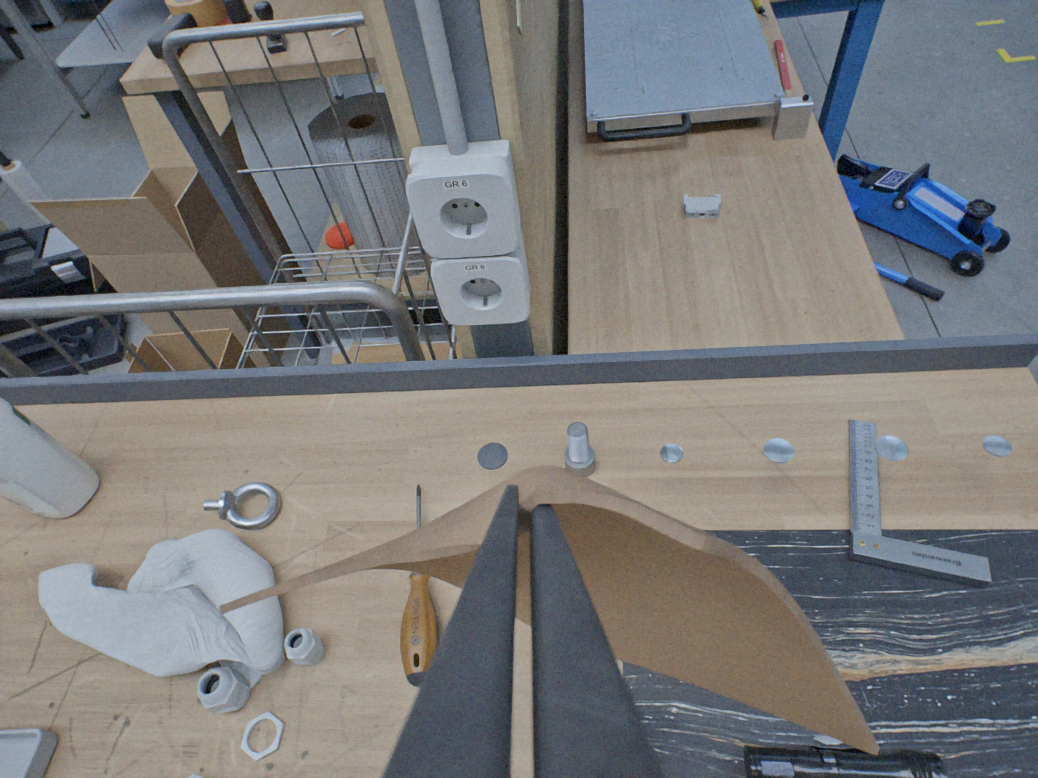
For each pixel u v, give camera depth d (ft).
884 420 2.114
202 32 3.824
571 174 3.111
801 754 1.525
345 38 4.282
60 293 7.188
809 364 2.200
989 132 7.496
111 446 2.445
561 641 0.389
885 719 1.613
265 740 1.764
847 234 2.641
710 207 2.797
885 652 1.701
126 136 9.908
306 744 1.745
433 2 1.396
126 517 2.247
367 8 1.472
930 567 1.772
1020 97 7.802
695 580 0.802
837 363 2.189
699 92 3.108
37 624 2.051
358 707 1.783
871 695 1.647
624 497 0.545
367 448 2.297
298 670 1.863
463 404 2.362
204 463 2.345
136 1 11.020
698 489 2.047
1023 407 2.083
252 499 2.228
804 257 2.594
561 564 0.481
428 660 1.750
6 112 10.822
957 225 6.207
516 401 2.341
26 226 8.758
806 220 2.719
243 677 1.837
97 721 1.851
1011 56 8.317
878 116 7.938
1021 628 1.700
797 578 1.839
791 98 2.960
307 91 10.097
